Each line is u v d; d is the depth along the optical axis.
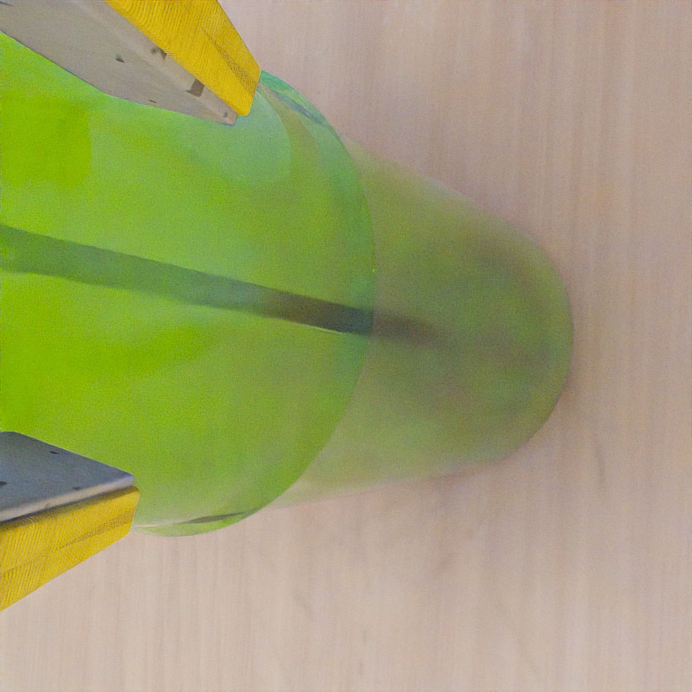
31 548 0.056
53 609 0.257
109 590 0.247
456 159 0.205
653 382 0.180
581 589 0.184
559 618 0.185
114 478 0.068
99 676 0.247
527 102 0.198
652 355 0.180
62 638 0.255
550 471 0.189
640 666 0.177
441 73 0.209
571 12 0.194
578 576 0.184
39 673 0.258
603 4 0.191
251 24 0.238
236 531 0.228
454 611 0.197
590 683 0.181
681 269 0.179
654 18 0.185
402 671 0.202
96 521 0.065
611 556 0.181
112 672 0.244
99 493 0.065
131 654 0.242
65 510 0.060
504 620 0.191
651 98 0.184
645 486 0.179
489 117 0.202
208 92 0.063
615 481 0.182
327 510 0.215
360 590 0.209
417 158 0.210
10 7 0.051
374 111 0.217
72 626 0.253
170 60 0.057
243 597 0.225
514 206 0.197
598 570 0.182
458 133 0.205
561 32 0.195
